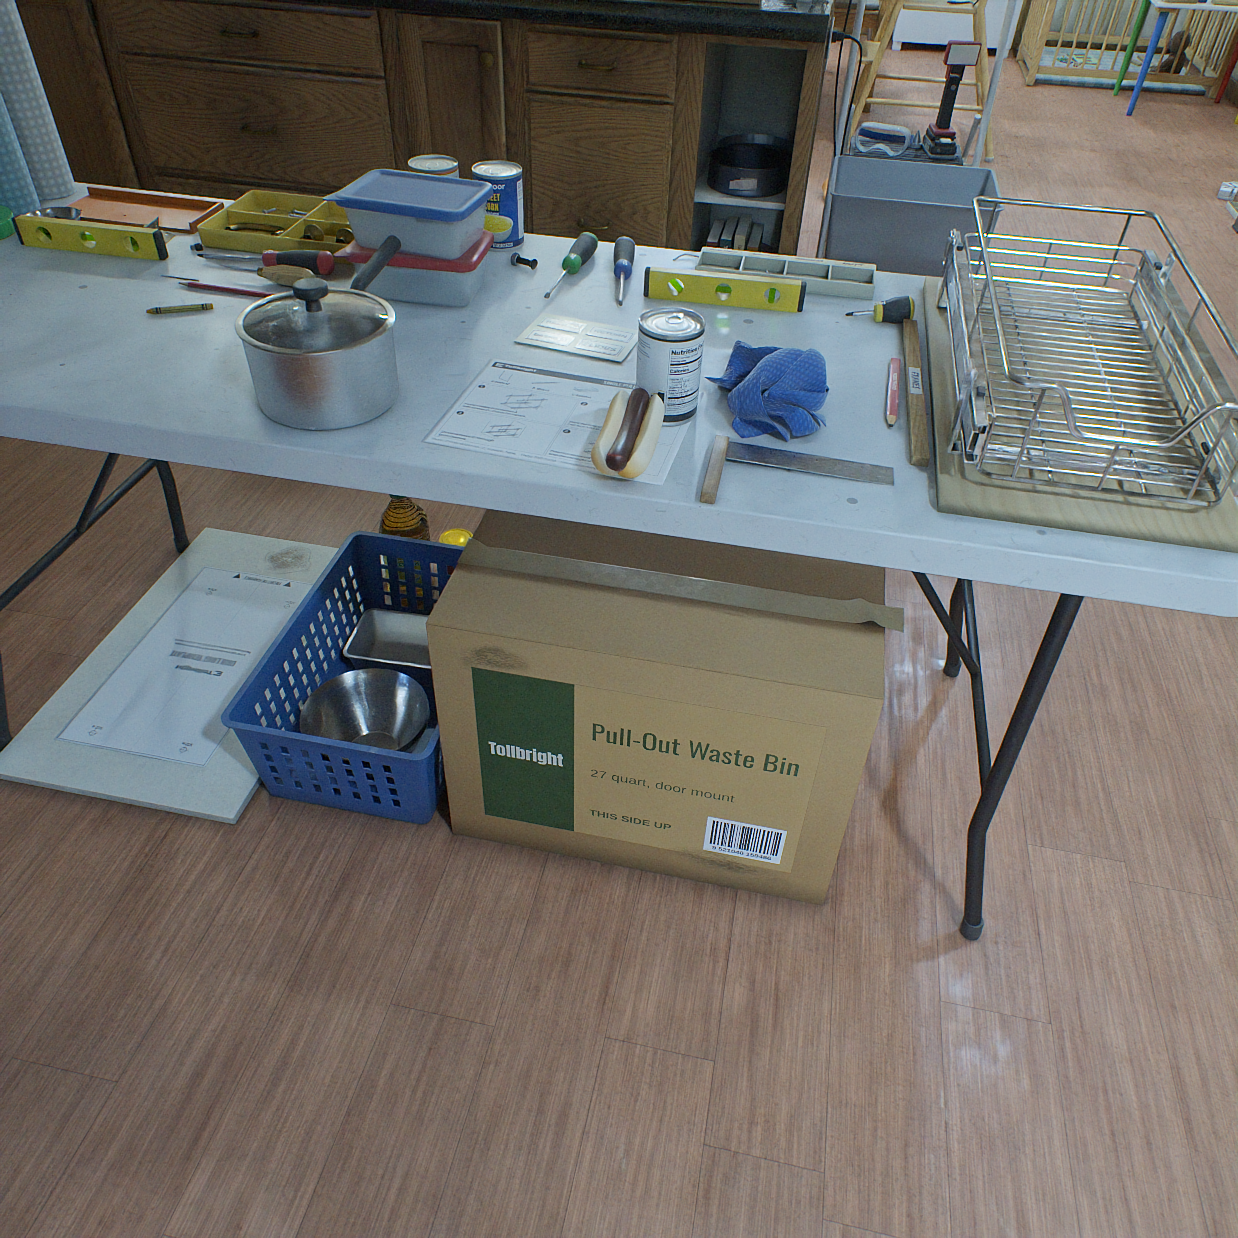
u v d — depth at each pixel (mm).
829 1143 1259
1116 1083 1329
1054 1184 1232
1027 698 1223
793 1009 1391
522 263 1479
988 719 1830
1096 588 990
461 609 1317
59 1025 1344
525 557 1407
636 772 1405
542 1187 1210
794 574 1396
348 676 1705
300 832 1592
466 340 1295
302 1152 1232
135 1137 1240
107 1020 1351
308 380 1066
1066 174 4338
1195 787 1722
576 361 1260
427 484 1079
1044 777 1728
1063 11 6164
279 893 1506
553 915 1492
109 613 1977
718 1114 1281
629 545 1436
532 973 1420
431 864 1553
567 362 1257
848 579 1392
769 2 2231
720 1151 1247
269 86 2495
